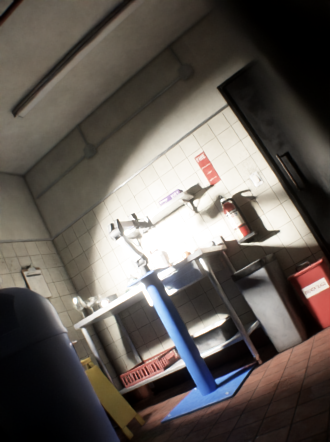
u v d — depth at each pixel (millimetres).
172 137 3293
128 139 3490
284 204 2885
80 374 1678
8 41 2408
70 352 1708
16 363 1523
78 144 3746
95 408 1628
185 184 3245
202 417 1933
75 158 3764
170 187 3308
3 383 1505
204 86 3155
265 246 2954
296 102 98
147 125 3400
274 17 93
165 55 3311
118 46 2996
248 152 3005
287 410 1419
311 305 2426
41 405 1486
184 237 3257
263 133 2957
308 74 91
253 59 107
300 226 2834
